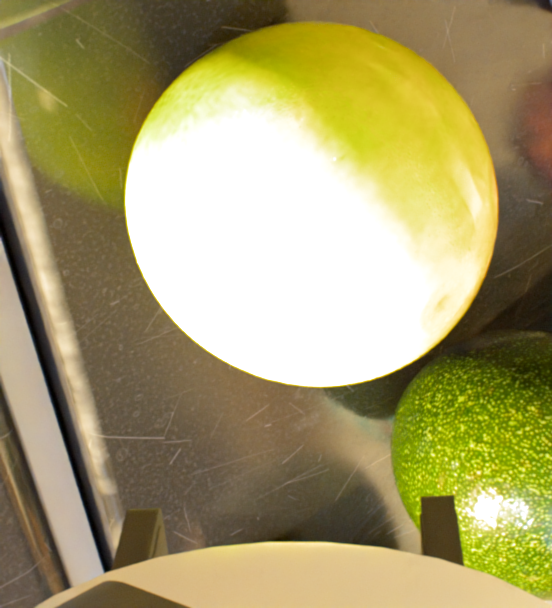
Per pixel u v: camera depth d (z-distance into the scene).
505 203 0.374
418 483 0.327
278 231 0.235
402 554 0.127
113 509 0.356
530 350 0.323
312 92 0.239
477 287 0.259
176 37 0.273
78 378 0.318
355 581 0.120
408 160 0.239
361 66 0.244
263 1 0.281
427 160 0.241
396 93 0.243
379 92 0.242
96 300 0.305
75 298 0.301
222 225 0.239
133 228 0.259
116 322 0.313
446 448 0.317
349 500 0.421
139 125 0.281
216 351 0.261
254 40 0.253
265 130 0.237
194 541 0.385
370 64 0.245
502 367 0.320
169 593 0.120
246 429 0.367
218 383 0.348
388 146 0.238
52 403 0.347
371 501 0.429
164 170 0.247
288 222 0.235
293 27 0.255
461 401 0.320
